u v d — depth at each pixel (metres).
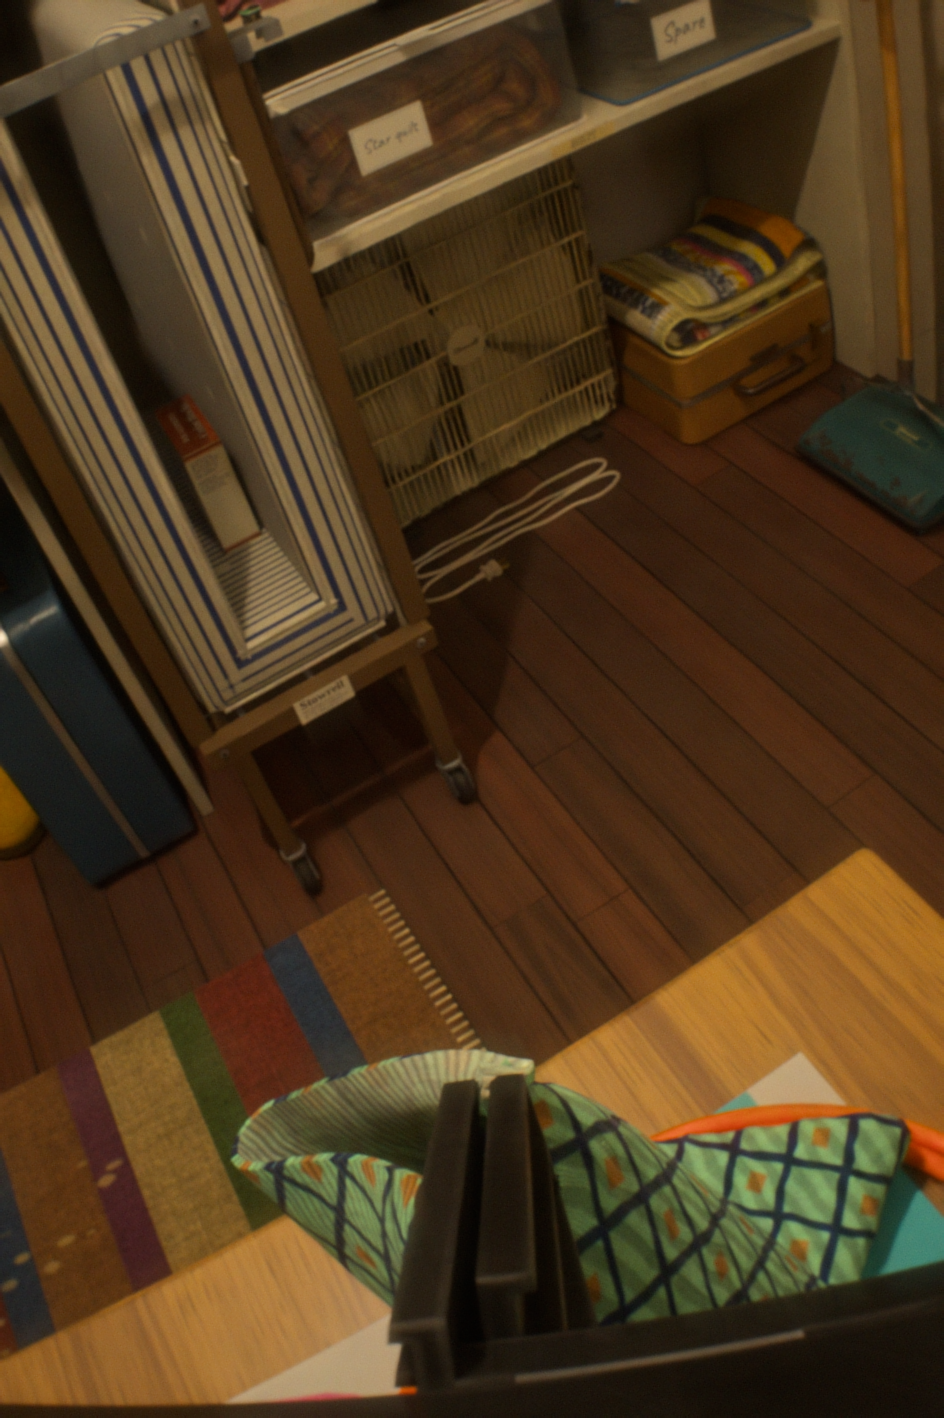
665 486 1.945
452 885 1.489
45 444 1.117
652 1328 0.087
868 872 0.346
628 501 1.943
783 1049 0.313
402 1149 0.209
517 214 1.841
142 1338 0.295
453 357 1.894
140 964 1.520
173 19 0.958
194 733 1.365
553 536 1.930
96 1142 1.328
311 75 1.359
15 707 1.418
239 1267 0.306
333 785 1.667
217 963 1.492
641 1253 0.179
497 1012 1.338
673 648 1.682
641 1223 0.181
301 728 1.765
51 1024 1.480
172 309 1.301
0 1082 1.430
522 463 2.069
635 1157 0.189
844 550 1.726
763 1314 0.085
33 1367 0.294
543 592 1.840
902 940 0.326
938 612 1.588
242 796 1.696
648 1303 0.177
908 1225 0.263
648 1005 0.335
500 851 1.508
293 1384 0.275
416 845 1.551
